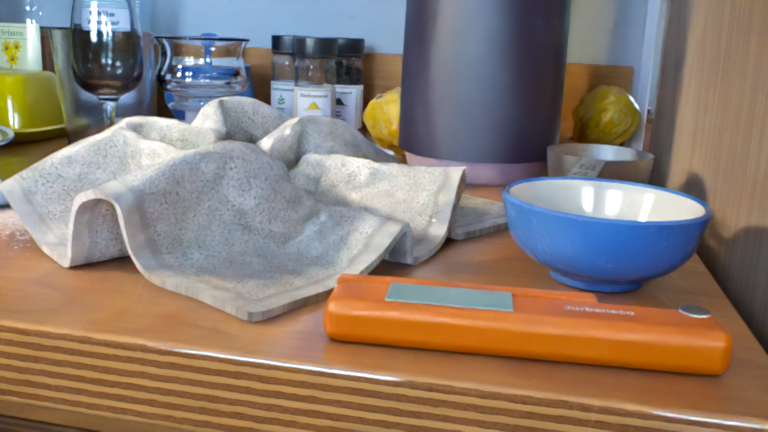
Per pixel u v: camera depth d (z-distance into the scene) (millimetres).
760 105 408
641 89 820
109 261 368
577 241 327
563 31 580
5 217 439
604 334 267
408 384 260
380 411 265
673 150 651
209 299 314
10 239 396
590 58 824
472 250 413
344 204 453
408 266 381
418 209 430
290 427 274
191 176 342
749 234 408
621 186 404
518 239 356
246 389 274
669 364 266
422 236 414
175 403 282
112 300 317
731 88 473
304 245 381
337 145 489
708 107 532
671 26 715
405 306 278
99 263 364
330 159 473
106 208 349
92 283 336
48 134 712
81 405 291
